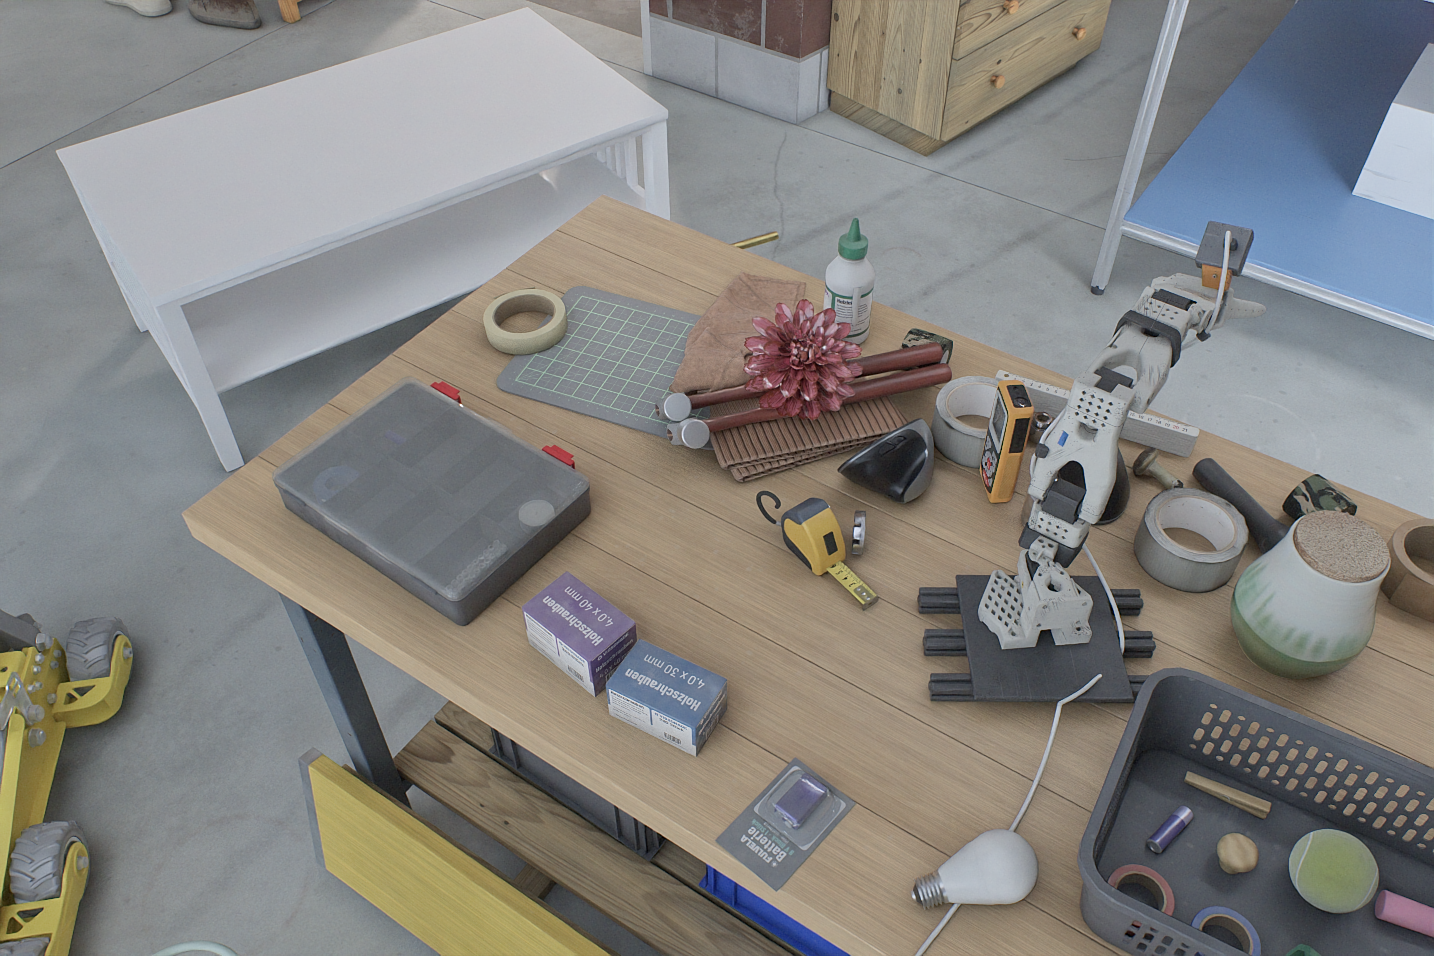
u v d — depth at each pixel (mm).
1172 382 2616
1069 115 3399
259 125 2498
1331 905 959
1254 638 1121
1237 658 1171
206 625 2164
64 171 3201
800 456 1342
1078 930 985
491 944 1603
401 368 1468
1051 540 1141
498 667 1164
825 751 1100
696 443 1277
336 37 3727
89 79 3545
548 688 1147
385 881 1703
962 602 1185
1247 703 1021
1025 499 1277
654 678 1095
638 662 1107
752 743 1105
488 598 1205
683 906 1617
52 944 1669
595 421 1403
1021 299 2818
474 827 1891
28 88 3508
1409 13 3338
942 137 3160
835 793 1069
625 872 1650
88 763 1970
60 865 1736
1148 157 3246
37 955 1639
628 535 1281
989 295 2829
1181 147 2854
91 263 2918
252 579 2237
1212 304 1140
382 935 1772
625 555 1261
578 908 1800
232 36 3732
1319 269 2521
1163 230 2626
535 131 2481
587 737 1110
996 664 1134
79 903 1806
